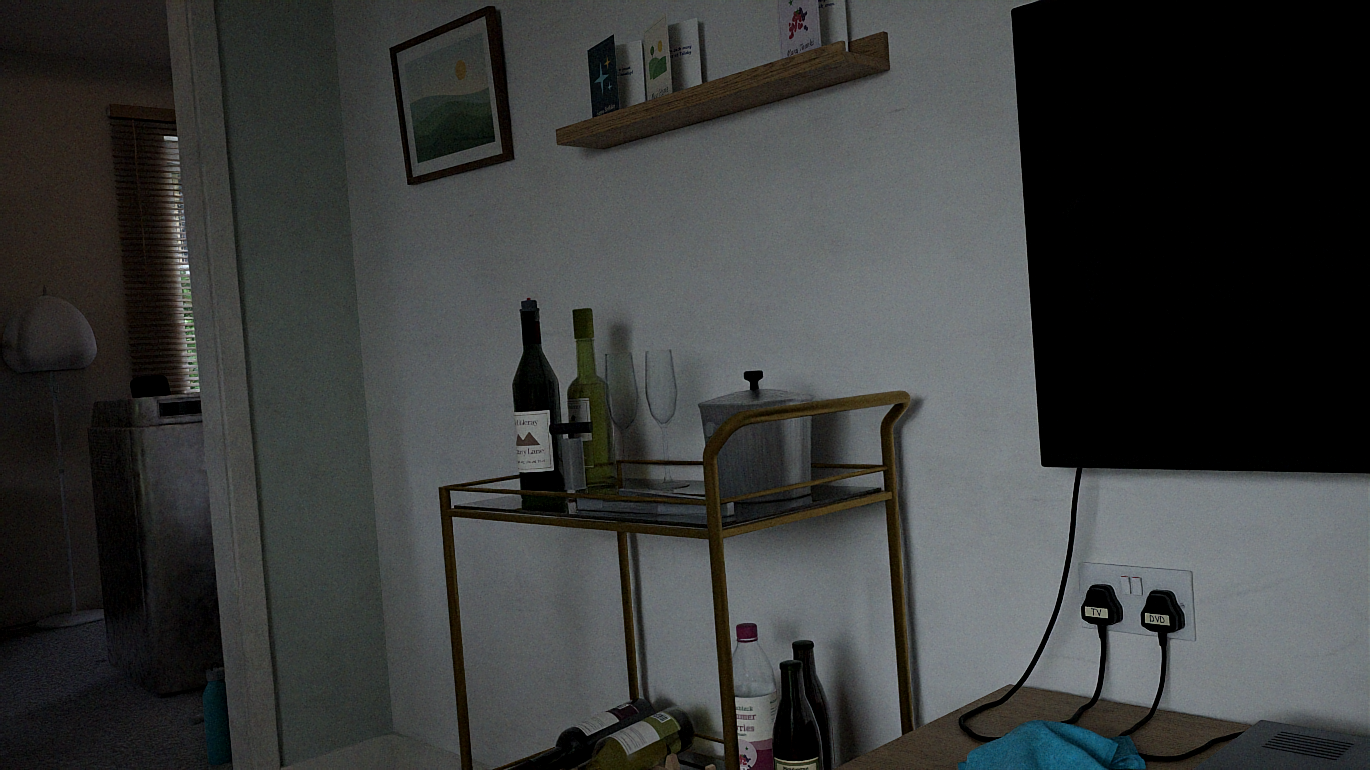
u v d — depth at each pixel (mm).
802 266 1811
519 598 2424
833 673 1828
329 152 2779
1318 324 1191
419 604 2716
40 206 5317
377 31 2659
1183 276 1286
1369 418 1164
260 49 2668
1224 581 1383
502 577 2463
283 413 2680
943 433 1649
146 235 5639
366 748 2782
